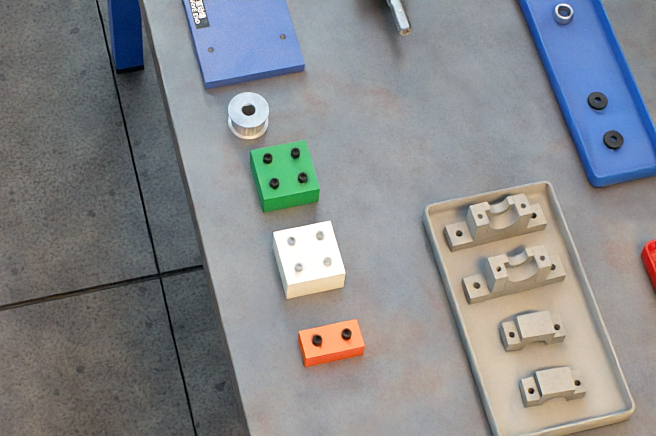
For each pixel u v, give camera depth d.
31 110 2.572
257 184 1.554
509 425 1.445
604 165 1.591
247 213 1.550
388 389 1.461
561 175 1.586
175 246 2.455
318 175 1.575
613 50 1.657
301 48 1.653
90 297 2.405
